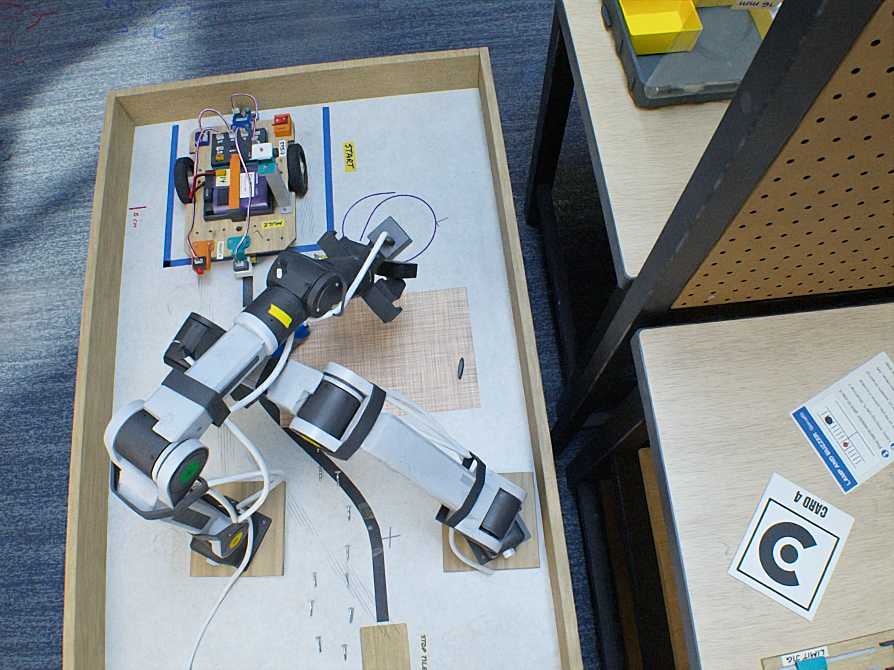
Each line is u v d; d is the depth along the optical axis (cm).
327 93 134.1
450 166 130.8
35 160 196.6
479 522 91.2
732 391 75.5
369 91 134.9
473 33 208.3
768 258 66.7
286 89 131.6
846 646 65.2
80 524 100.5
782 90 41.9
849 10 35.5
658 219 83.1
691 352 77.1
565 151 192.5
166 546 107.6
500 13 211.0
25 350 175.5
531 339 108.3
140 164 132.9
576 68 91.9
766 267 68.8
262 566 105.1
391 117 135.0
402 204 128.1
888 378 75.3
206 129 122.1
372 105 136.2
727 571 68.6
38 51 211.8
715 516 70.8
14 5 219.9
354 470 111.3
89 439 106.5
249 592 105.0
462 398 114.9
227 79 127.7
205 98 131.1
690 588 68.4
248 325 75.6
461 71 132.2
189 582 105.6
